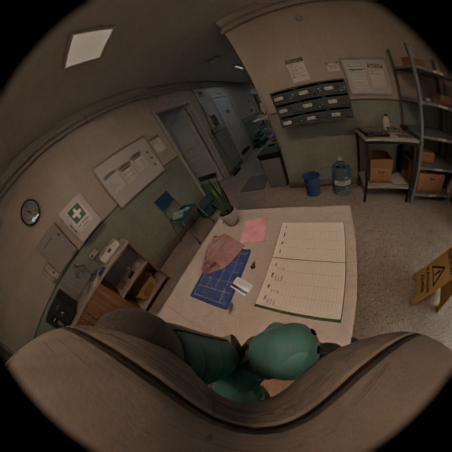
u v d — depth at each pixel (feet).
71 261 3.583
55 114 1.749
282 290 1.569
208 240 2.953
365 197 4.294
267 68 3.556
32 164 1.796
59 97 1.323
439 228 1.657
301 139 5.314
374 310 2.138
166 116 10.042
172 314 1.964
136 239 6.221
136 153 5.916
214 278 2.179
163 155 7.244
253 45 2.887
